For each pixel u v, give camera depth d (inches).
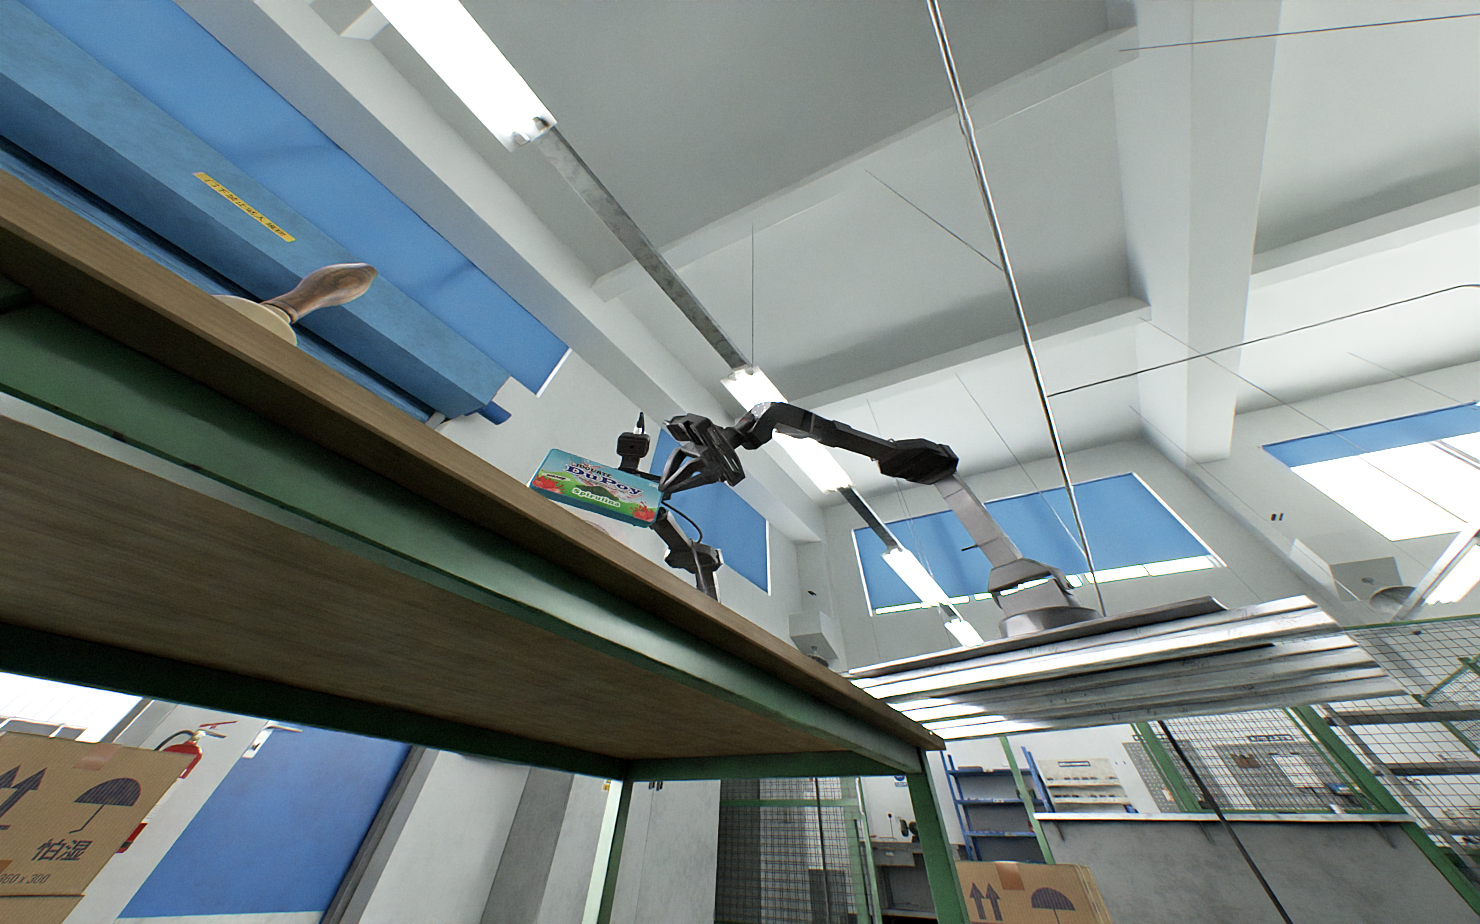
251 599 14.82
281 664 20.15
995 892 47.93
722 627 15.28
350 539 8.75
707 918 135.16
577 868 111.77
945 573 313.80
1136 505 293.09
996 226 77.84
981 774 222.85
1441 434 251.74
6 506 11.04
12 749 41.63
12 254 6.20
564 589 12.08
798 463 110.57
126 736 74.29
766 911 151.05
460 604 14.56
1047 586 26.89
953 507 32.58
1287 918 21.21
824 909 183.55
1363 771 116.27
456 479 9.64
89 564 13.28
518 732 29.89
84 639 18.45
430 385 139.89
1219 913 110.11
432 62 56.39
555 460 23.15
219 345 7.24
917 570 148.56
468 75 57.38
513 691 22.27
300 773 97.75
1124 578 268.59
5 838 39.64
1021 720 28.87
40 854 40.57
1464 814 108.08
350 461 9.18
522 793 123.97
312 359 8.23
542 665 19.03
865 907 136.15
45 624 17.26
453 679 21.04
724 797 178.28
